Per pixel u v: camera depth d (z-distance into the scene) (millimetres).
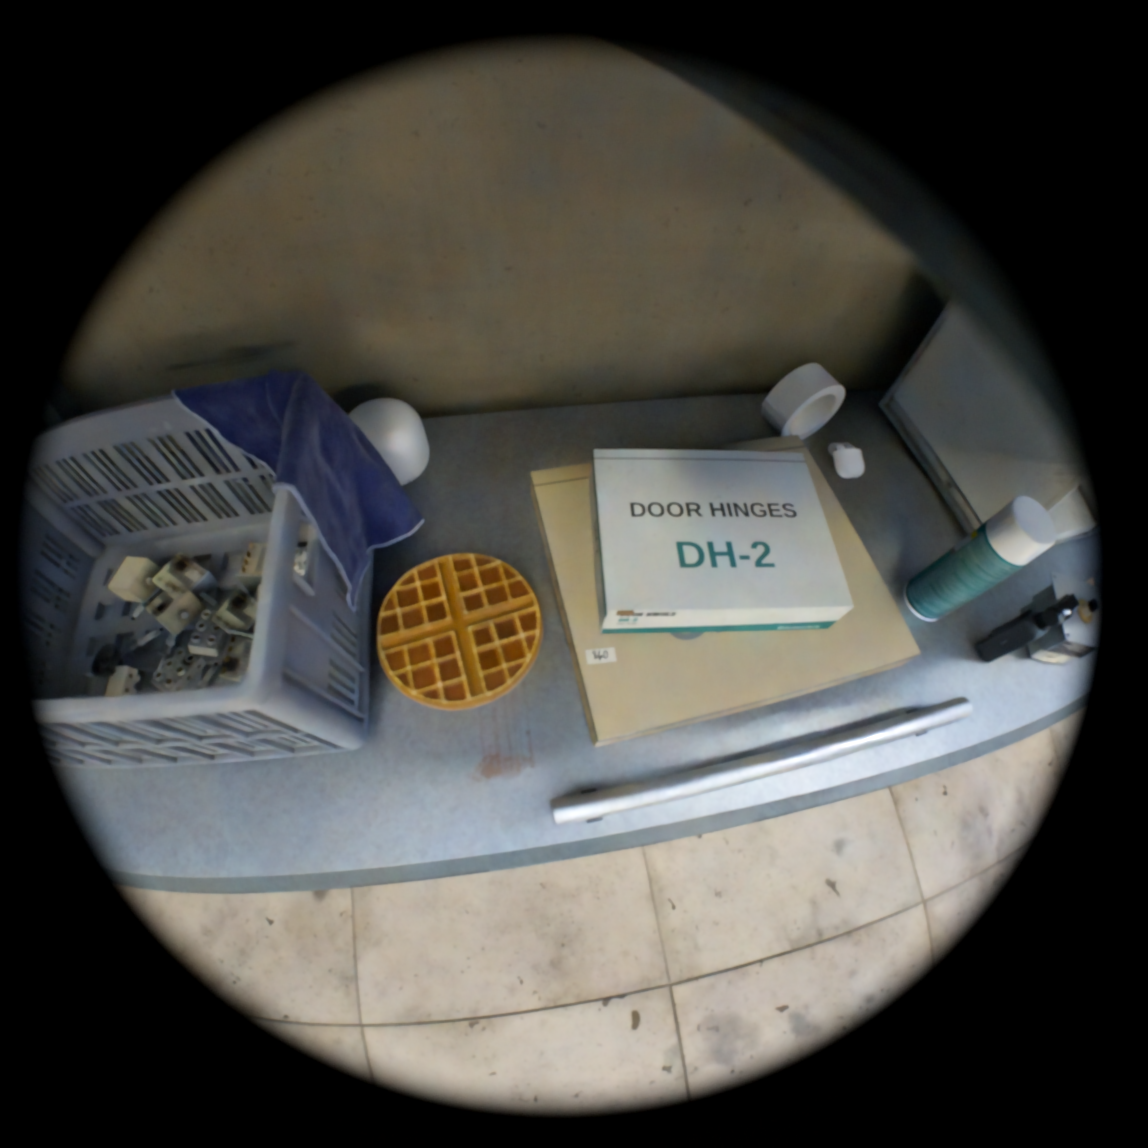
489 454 654
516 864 431
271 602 301
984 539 442
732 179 488
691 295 622
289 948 548
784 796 455
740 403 723
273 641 297
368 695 475
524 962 559
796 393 608
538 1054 504
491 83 378
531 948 567
